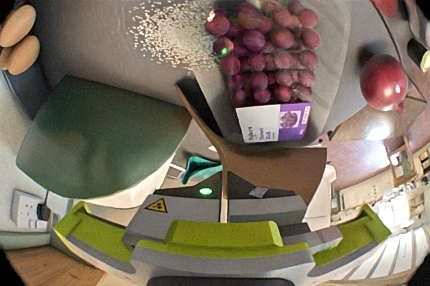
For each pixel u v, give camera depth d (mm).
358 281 738
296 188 128
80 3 74
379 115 689
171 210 62
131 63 166
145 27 125
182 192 80
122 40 135
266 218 60
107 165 149
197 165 428
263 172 159
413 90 612
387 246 1366
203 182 99
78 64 155
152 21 119
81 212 60
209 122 264
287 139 173
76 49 131
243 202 68
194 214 61
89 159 141
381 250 1413
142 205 64
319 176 139
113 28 119
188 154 383
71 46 124
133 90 209
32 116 150
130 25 120
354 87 150
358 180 3558
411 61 60
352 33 91
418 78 448
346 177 3219
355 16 72
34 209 142
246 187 89
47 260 97
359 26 79
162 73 182
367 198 3238
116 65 167
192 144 336
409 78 504
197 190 84
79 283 112
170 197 72
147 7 104
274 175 153
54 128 129
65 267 131
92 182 132
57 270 96
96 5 86
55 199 278
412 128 1077
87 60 152
